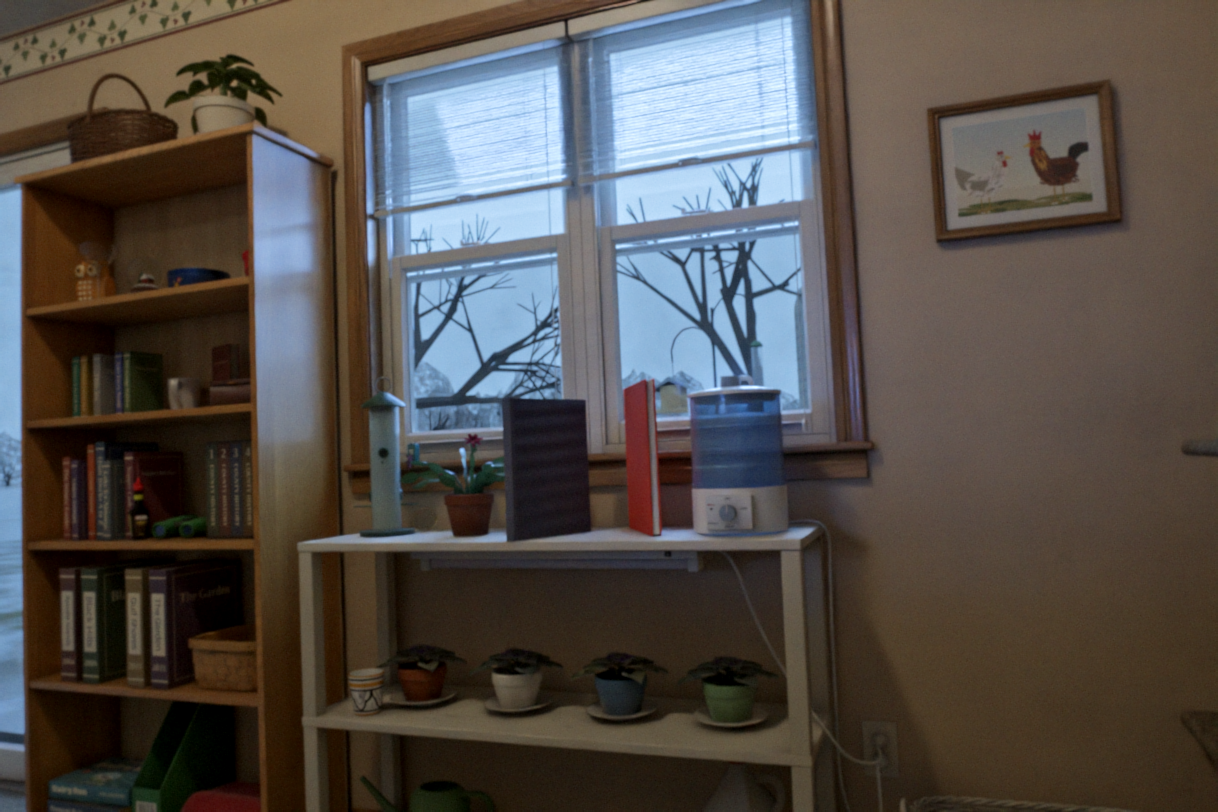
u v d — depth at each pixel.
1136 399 1.689
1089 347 1.721
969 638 1.777
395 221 2.416
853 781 1.845
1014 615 1.750
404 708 1.965
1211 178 1.657
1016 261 1.774
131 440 2.556
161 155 2.196
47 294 2.399
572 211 2.181
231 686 2.094
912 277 1.843
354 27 2.372
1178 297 1.670
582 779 2.059
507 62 2.313
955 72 1.828
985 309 1.791
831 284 1.892
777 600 1.916
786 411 1.996
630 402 1.910
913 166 1.851
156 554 2.505
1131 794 1.664
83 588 2.245
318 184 2.299
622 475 2.039
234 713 2.385
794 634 1.564
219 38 2.541
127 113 2.311
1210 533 1.636
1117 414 1.699
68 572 2.266
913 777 1.804
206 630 2.256
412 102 2.327
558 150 2.177
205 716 2.285
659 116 2.093
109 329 2.579
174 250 2.525
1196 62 1.673
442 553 1.945
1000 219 1.777
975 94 1.813
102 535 2.275
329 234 2.330
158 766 2.245
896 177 1.862
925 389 1.826
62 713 2.363
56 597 2.370
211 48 2.550
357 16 2.370
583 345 2.156
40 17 2.795
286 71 2.448
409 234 2.412
